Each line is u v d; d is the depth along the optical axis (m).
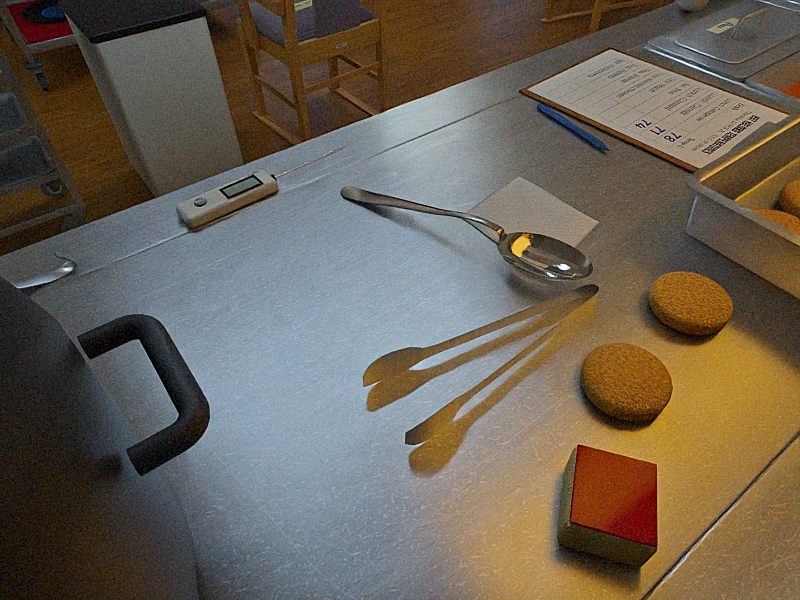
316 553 0.377
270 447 0.432
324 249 0.590
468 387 0.468
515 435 0.437
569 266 0.568
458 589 0.361
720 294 0.510
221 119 2.021
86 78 2.859
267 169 0.694
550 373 0.477
